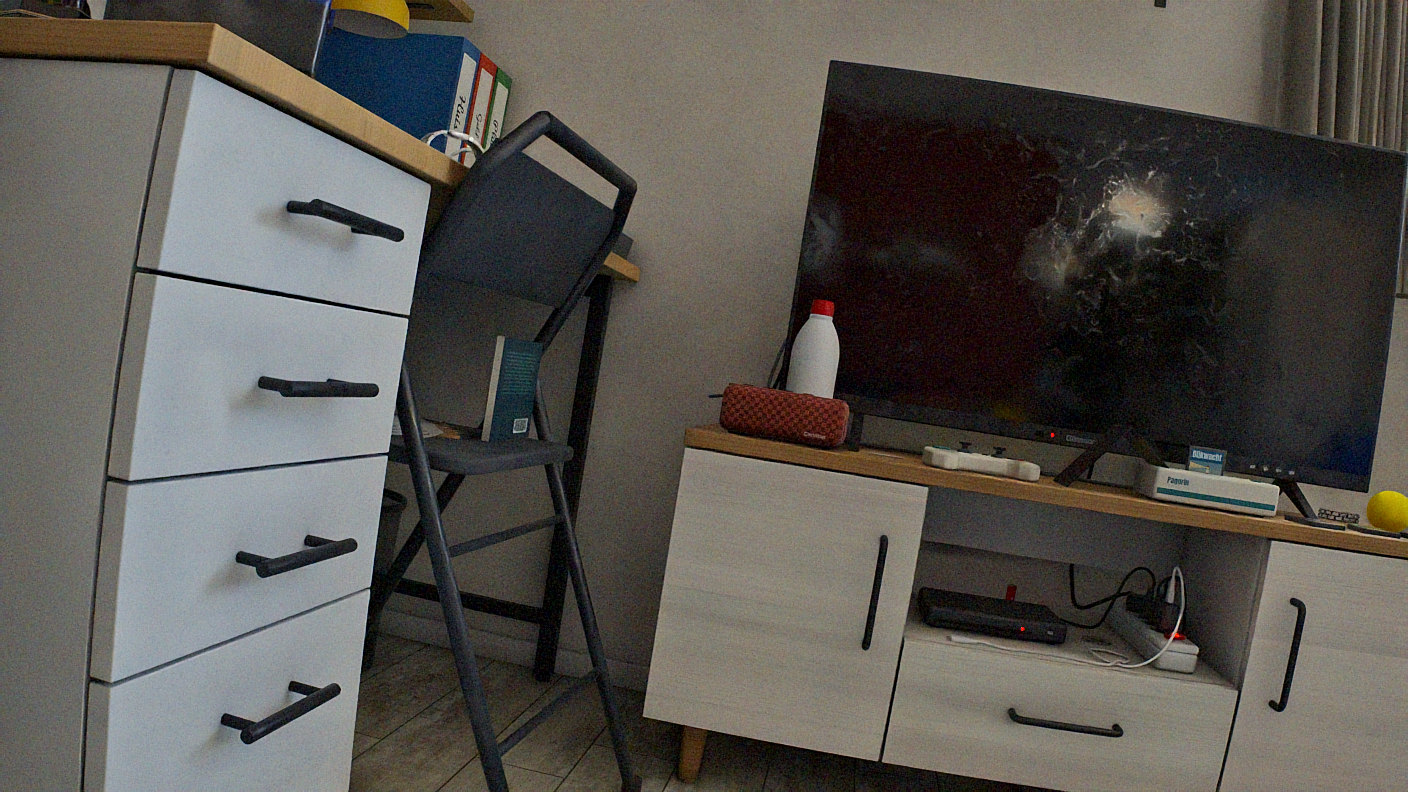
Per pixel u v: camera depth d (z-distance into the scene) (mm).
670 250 1749
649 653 1739
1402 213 1371
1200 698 1218
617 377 1757
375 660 1641
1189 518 1226
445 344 1802
